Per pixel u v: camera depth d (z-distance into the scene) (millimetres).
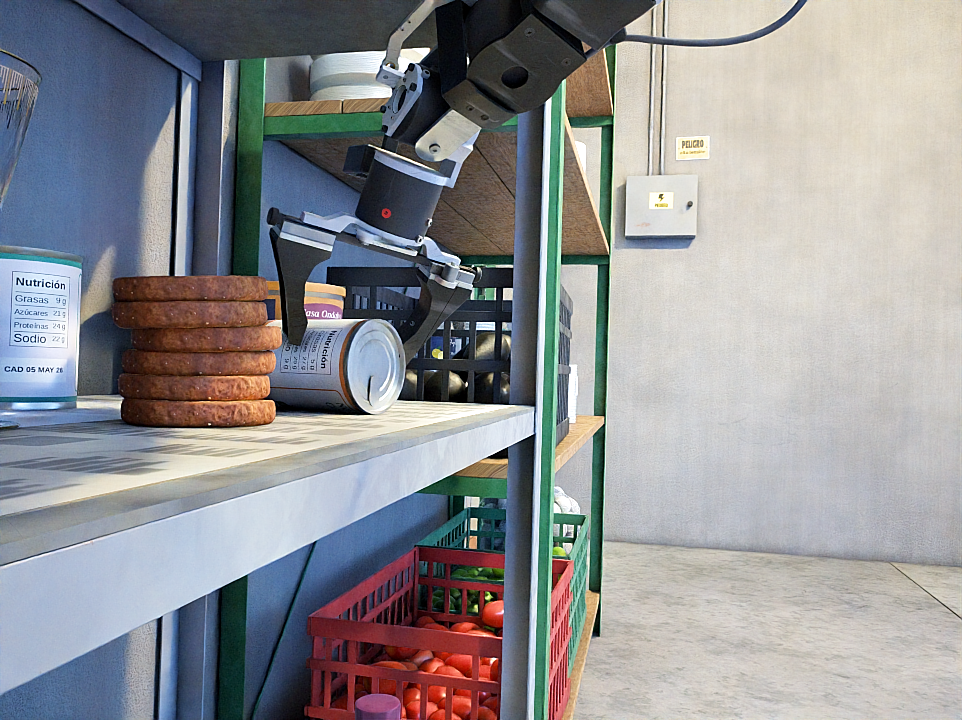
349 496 329
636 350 3488
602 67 1893
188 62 957
